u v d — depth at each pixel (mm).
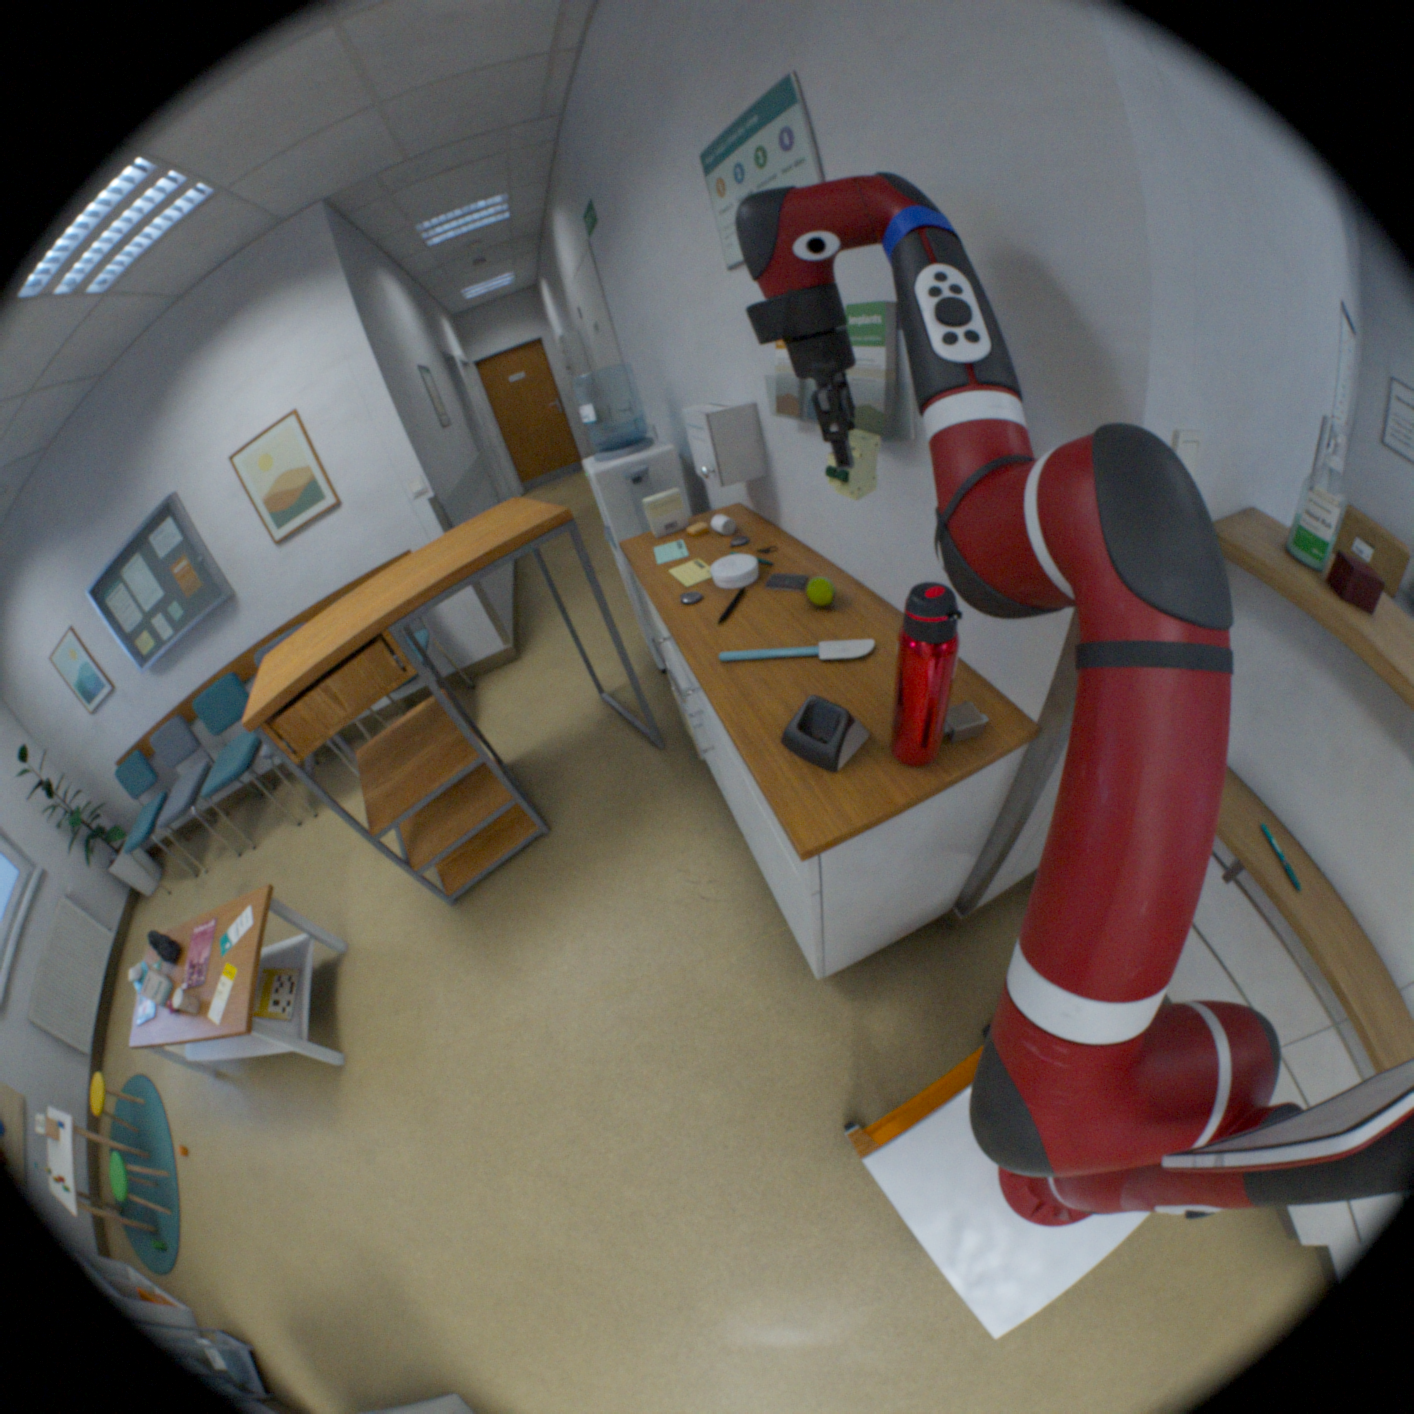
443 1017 1216
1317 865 361
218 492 1325
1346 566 232
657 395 1743
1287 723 410
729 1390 366
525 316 4272
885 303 468
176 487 1173
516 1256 675
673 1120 947
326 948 1443
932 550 700
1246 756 506
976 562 297
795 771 656
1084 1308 306
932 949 1131
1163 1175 159
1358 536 653
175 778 1977
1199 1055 167
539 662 2514
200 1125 791
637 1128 941
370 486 1705
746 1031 1089
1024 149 165
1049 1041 194
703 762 1773
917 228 251
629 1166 867
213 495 1318
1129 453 155
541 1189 826
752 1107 944
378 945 1433
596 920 1399
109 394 637
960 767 599
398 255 1689
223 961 939
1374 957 204
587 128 800
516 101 643
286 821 2055
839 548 991
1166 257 157
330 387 1334
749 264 354
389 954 1401
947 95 160
